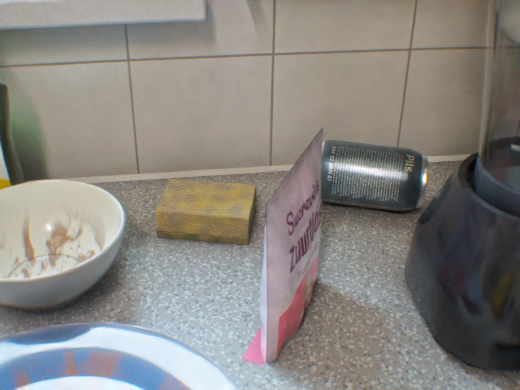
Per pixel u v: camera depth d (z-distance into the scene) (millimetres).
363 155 675
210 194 667
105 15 613
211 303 577
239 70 706
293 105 737
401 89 746
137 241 652
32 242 616
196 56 691
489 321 484
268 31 688
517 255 468
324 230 673
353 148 682
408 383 502
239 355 525
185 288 593
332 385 500
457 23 713
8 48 656
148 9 616
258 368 514
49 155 725
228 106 726
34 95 686
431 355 527
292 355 526
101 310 567
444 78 746
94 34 662
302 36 696
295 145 764
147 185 742
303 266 515
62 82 684
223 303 577
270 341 510
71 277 512
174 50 684
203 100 718
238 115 733
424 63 733
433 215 543
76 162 734
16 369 485
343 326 555
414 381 504
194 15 625
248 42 691
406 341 541
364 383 502
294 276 503
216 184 684
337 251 643
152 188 737
